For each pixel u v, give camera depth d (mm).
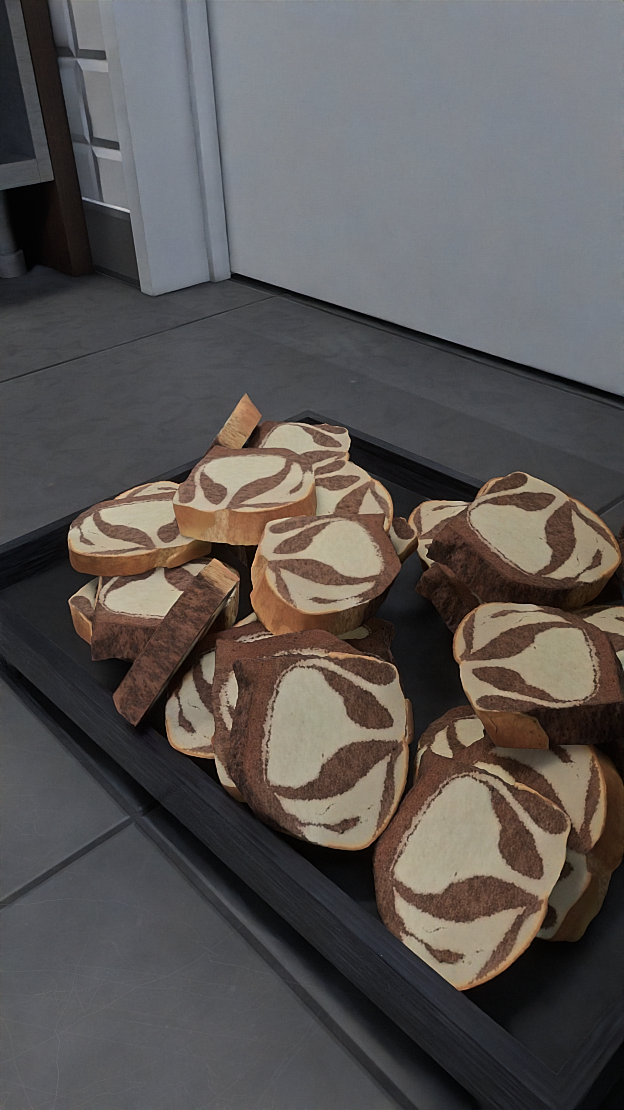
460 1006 301
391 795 359
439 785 353
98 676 483
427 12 839
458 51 831
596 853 342
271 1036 367
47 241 1278
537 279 867
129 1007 379
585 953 341
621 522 681
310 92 989
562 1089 278
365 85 928
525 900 322
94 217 1223
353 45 919
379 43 894
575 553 437
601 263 810
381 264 1014
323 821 355
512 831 336
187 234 1174
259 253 1170
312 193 1051
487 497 460
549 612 405
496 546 438
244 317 1098
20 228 1326
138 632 466
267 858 355
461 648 389
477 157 862
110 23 1008
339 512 499
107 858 443
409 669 479
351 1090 348
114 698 403
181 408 883
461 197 895
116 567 491
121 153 1097
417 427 829
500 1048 289
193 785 386
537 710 352
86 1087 353
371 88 924
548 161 808
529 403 864
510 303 902
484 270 910
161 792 415
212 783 387
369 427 833
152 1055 362
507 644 388
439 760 358
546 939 332
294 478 502
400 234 975
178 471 623
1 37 1103
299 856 354
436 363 955
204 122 1113
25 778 488
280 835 392
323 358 978
